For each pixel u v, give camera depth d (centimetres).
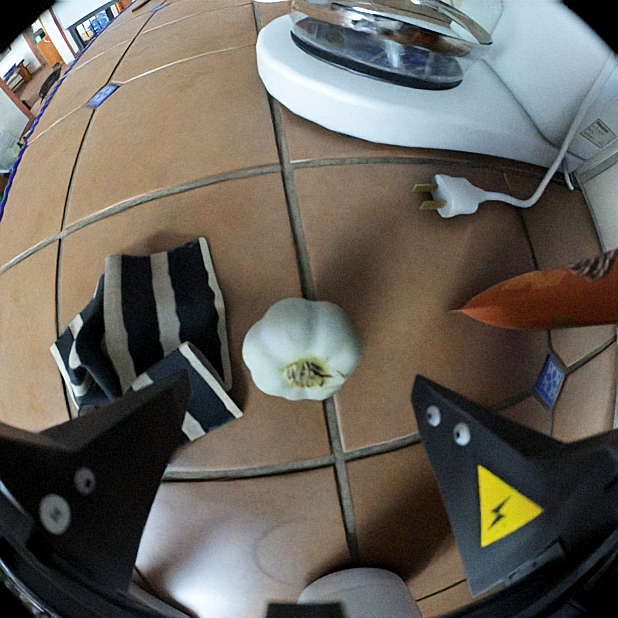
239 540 12.9
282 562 12.9
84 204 14.1
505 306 10.0
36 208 13.9
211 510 13.0
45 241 13.9
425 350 14.5
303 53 11.8
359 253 14.8
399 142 14.6
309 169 15.1
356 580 11.0
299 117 15.6
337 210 15.0
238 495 13.3
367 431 14.0
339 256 14.7
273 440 13.7
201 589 12.1
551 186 16.7
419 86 11.7
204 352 13.7
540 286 7.9
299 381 11.3
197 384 12.4
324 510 13.4
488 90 12.7
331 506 13.5
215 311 13.4
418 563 13.2
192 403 12.8
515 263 15.5
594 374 15.4
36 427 12.4
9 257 13.4
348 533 13.5
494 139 13.3
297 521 13.3
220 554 12.7
